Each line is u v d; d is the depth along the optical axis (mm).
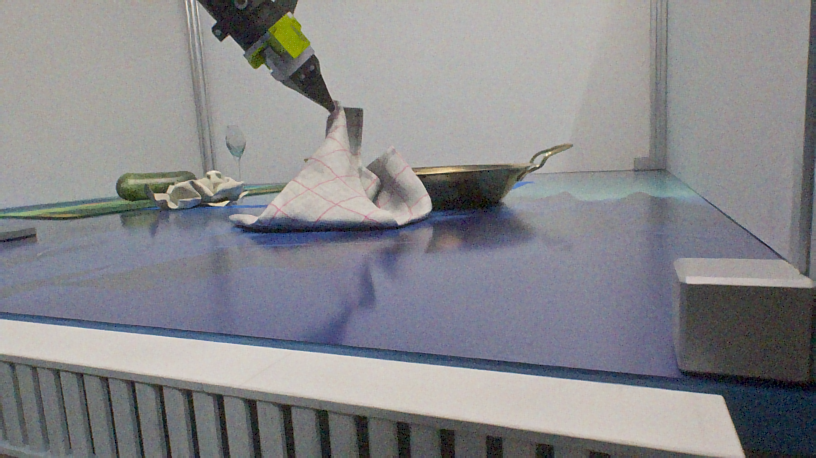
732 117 395
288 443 159
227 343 196
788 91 258
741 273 138
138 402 177
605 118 1140
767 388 134
